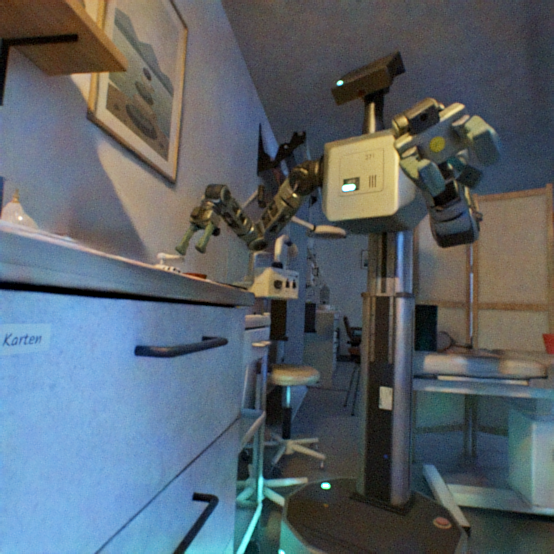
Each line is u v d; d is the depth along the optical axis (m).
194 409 0.529
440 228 0.737
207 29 1.869
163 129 1.444
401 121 0.533
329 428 2.836
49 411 0.265
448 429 2.313
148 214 1.378
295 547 0.979
